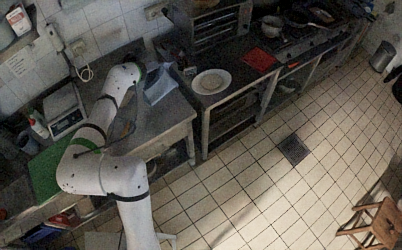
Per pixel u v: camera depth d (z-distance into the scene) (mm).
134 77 896
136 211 576
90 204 1497
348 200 1722
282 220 1671
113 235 900
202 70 1306
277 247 1562
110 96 864
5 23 558
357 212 1657
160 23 1344
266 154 1961
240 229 1647
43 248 1404
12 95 983
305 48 1586
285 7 1952
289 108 2203
